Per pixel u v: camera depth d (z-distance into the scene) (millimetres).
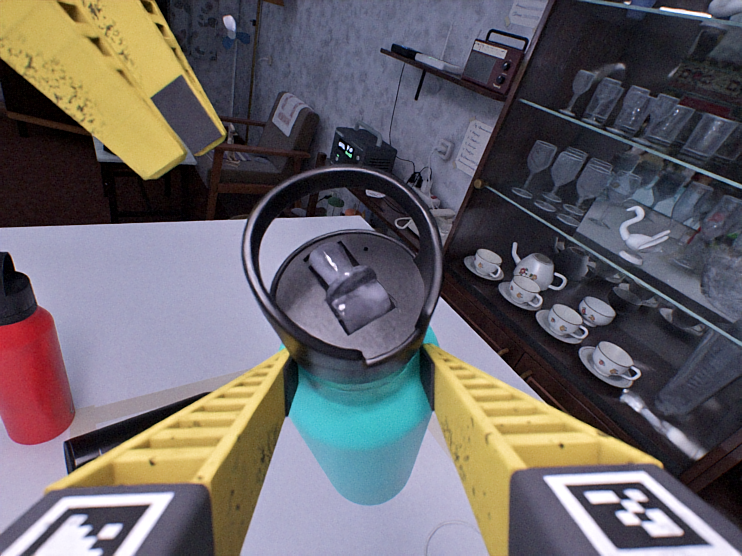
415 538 545
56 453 515
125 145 110
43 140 2893
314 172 116
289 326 97
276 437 112
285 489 553
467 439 89
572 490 58
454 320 998
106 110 104
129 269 839
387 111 2045
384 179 117
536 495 58
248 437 84
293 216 2404
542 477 62
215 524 64
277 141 2656
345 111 2361
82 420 558
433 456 659
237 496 76
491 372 872
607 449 71
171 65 136
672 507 54
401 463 193
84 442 461
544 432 81
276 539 500
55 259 805
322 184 119
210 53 3546
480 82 1378
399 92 1953
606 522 52
